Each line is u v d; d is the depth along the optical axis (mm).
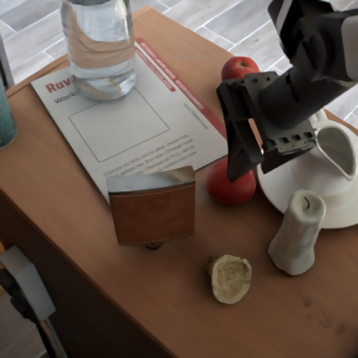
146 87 885
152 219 642
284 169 766
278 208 714
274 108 611
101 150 798
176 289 661
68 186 760
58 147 806
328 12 556
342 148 765
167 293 657
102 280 666
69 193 752
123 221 639
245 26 2522
